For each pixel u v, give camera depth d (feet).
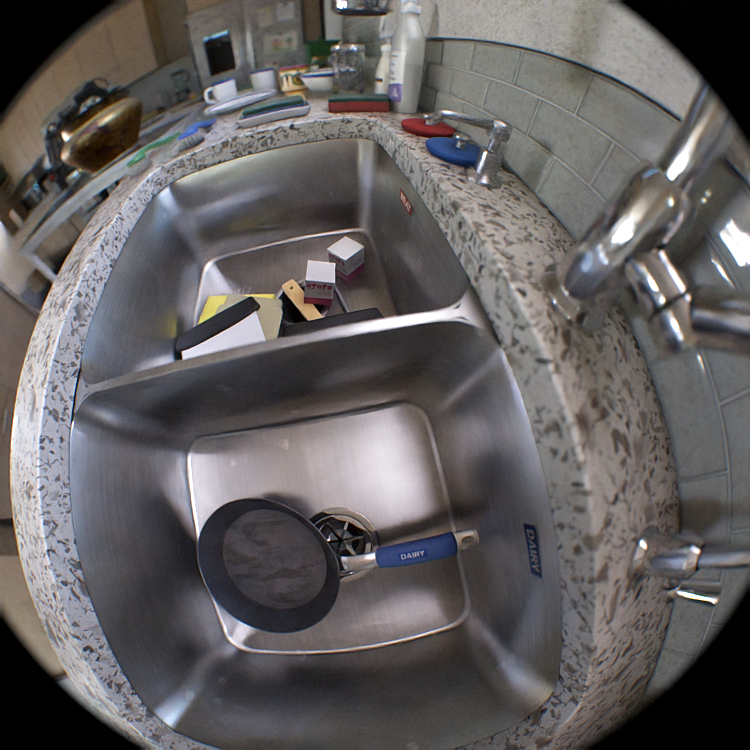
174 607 0.531
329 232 1.664
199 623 0.594
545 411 0.426
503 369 0.568
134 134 1.388
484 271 0.553
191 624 0.549
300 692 0.417
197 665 0.400
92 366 0.568
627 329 0.448
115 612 0.274
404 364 0.783
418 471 1.083
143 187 0.794
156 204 0.944
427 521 0.992
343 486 1.052
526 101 0.458
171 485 0.872
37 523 0.190
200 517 0.947
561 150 0.458
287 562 0.887
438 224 0.719
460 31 0.423
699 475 0.208
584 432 0.349
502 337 0.541
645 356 0.410
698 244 0.179
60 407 0.397
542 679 0.230
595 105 0.250
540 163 0.564
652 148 0.180
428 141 0.713
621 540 0.257
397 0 0.501
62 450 0.369
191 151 0.860
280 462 1.083
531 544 0.461
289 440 1.125
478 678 0.386
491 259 0.512
